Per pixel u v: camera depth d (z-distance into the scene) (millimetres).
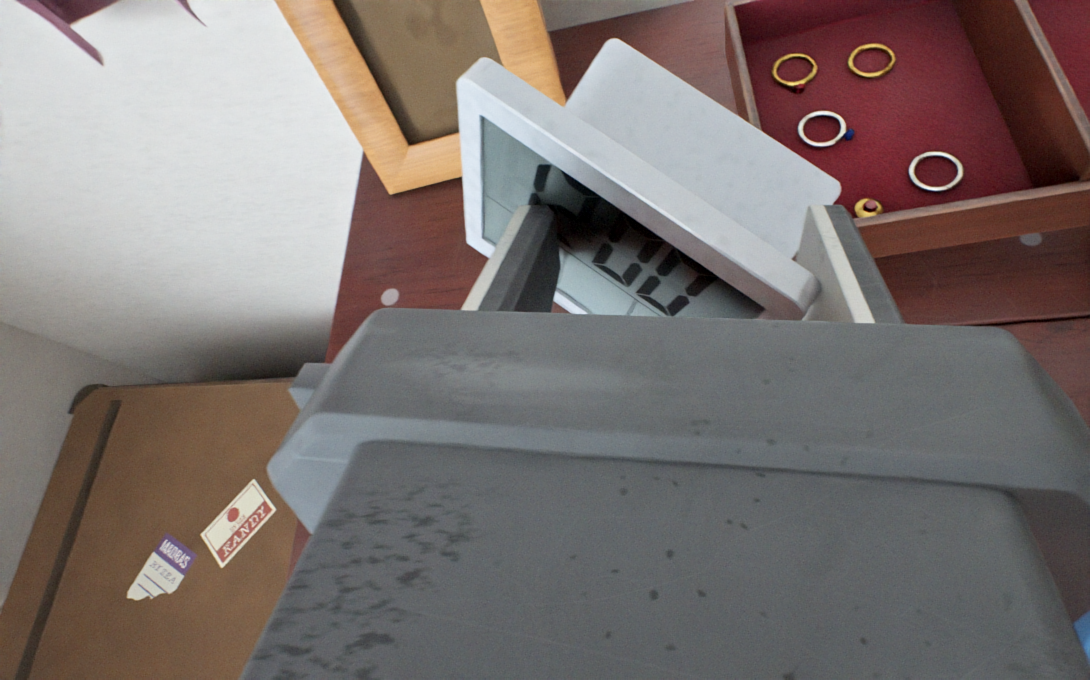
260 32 451
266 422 790
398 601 61
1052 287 270
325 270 794
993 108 261
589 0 424
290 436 86
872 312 99
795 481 66
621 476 69
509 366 81
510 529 65
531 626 58
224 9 433
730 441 68
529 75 329
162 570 744
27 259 774
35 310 921
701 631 56
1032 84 234
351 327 362
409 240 377
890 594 57
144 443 829
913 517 62
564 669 54
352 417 77
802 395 72
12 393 969
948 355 75
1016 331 267
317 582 63
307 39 312
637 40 393
